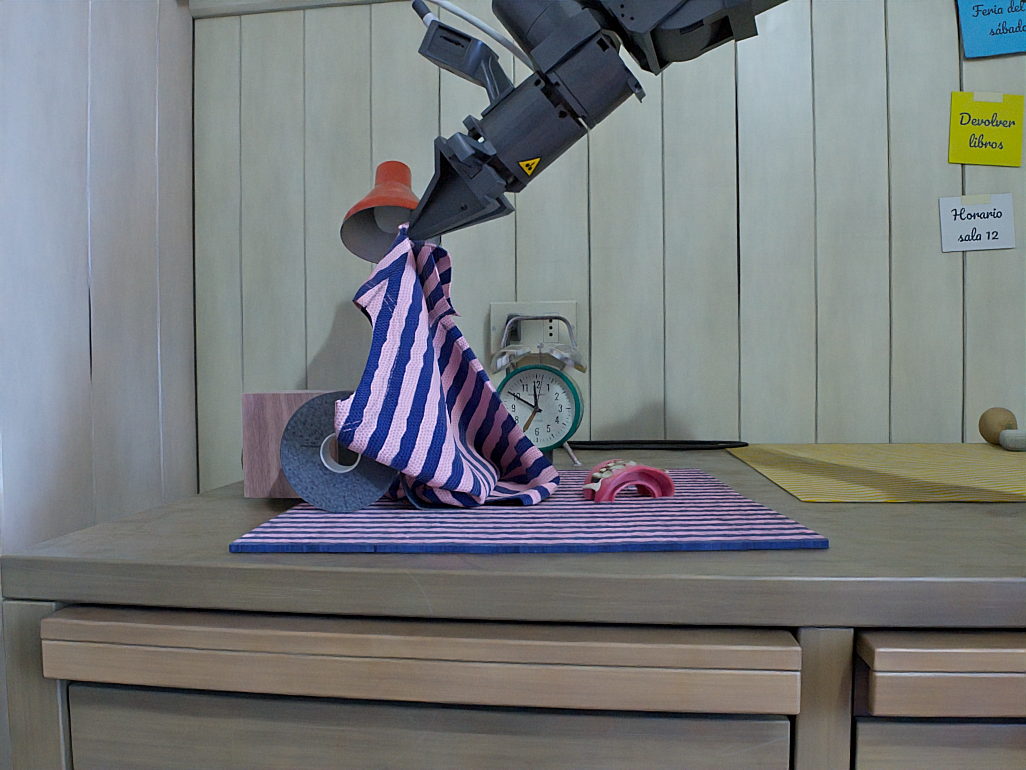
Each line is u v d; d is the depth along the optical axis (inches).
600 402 44.76
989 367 42.12
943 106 41.97
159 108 43.50
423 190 45.63
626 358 44.50
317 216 46.45
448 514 21.30
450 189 22.83
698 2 19.69
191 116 47.08
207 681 16.07
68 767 17.46
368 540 18.07
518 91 21.54
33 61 33.39
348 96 46.03
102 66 38.31
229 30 46.81
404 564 16.57
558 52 20.75
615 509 21.87
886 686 14.42
